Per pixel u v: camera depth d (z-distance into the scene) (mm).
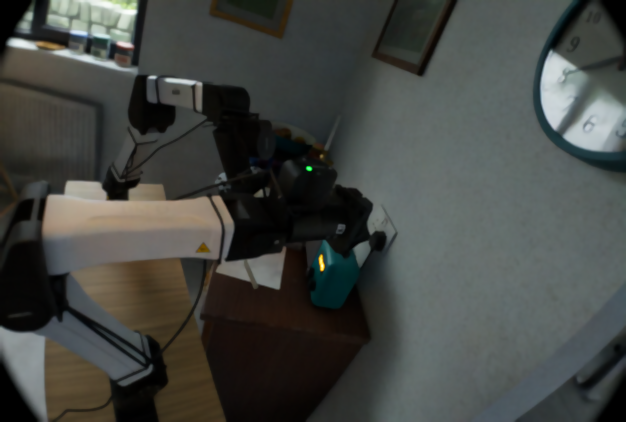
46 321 264
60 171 1659
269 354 765
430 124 777
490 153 555
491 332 455
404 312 685
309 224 418
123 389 410
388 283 779
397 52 1077
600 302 315
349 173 1269
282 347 754
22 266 222
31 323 255
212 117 554
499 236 491
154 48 1481
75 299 312
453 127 682
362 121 1278
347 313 800
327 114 1762
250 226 350
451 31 775
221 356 753
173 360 595
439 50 815
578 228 366
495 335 447
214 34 1483
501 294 458
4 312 232
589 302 328
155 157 1790
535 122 469
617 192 325
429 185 717
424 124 805
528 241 436
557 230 395
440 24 808
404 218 785
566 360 373
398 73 1046
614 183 330
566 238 379
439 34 822
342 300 756
